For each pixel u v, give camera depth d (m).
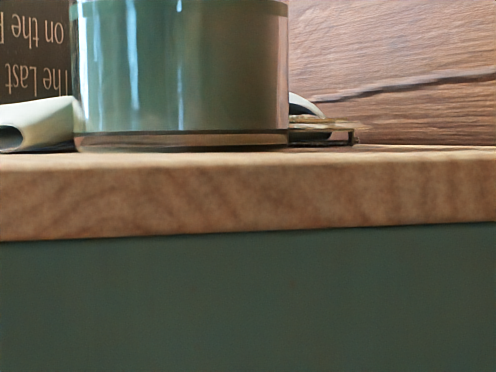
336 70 0.642
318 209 0.336
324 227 0.340
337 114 0.660
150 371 0.335
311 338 0.350
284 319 0.347
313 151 0.410
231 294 0.341
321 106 0.675
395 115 0.597
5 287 0.321
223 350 0.341
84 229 0.315
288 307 0.347
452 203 0.349
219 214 0.327
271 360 0.346
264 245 0.344
